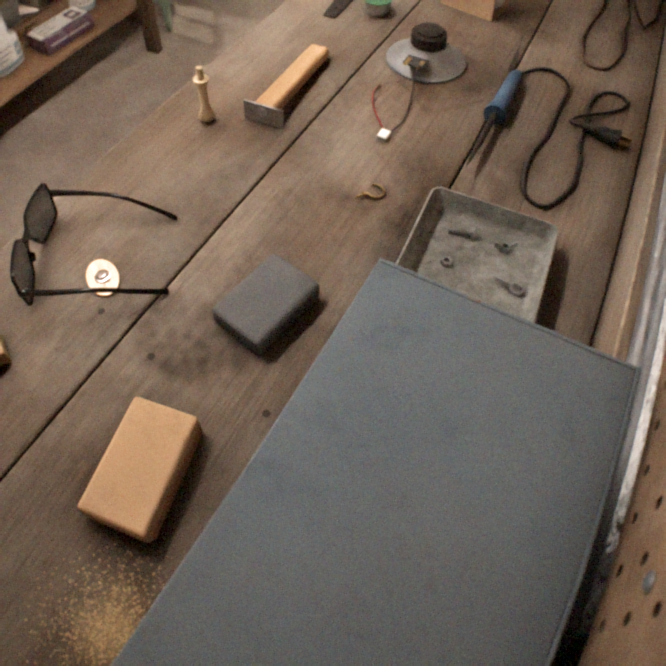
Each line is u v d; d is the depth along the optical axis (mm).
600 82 877
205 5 2844
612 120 815
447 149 779
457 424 280
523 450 269
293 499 258
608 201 709
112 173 764
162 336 600
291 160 771
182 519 477
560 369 297
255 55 938
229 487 496
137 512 454
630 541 231
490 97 853
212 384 563
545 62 913
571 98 850
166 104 859
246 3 2844
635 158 761
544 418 279
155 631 220
